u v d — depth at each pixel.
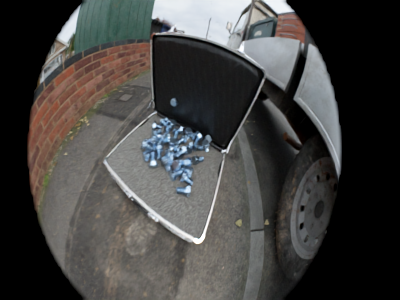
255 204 0.447
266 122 1.349
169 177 0.331
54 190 0.169
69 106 0.374
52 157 0.238
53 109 0.189
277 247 0.247
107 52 0.583
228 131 0.376
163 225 0.308
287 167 0.762
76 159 0.358
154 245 0.285
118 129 0.571
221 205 0.430
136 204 0.293
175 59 0.290
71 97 0.369
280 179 0.614
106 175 0.387
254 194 0.486
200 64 0.268
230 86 0.266
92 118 0.580
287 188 0.341
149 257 0.252
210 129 0.417
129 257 0.228
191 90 0.346
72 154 0.360
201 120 0.412
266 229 0.357
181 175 0.345
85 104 0.571
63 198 0.200
